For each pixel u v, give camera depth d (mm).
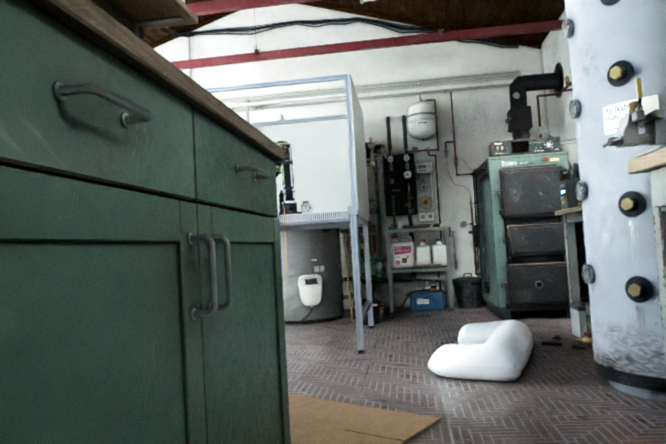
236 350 983
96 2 1209
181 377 742
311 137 4320
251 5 3657
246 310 1059
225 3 3682
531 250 4048
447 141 5382
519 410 1965
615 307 2067
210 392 826
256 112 5736
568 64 4551
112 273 585
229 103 5783
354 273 3211
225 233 944
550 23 4358
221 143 951
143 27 1415
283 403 1278
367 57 5593
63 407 488
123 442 584
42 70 478
